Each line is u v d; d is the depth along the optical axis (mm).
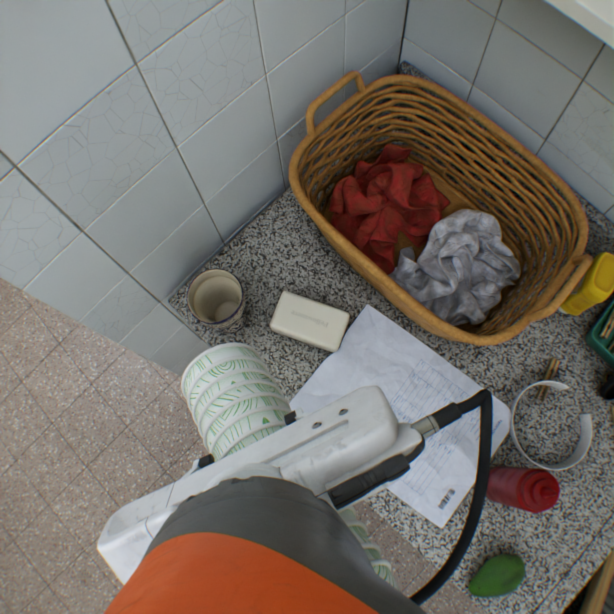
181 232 751
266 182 846
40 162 450
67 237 558
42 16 342
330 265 835
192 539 161
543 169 687
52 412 1655
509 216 799
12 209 461
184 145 608
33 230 505
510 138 700
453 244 735
